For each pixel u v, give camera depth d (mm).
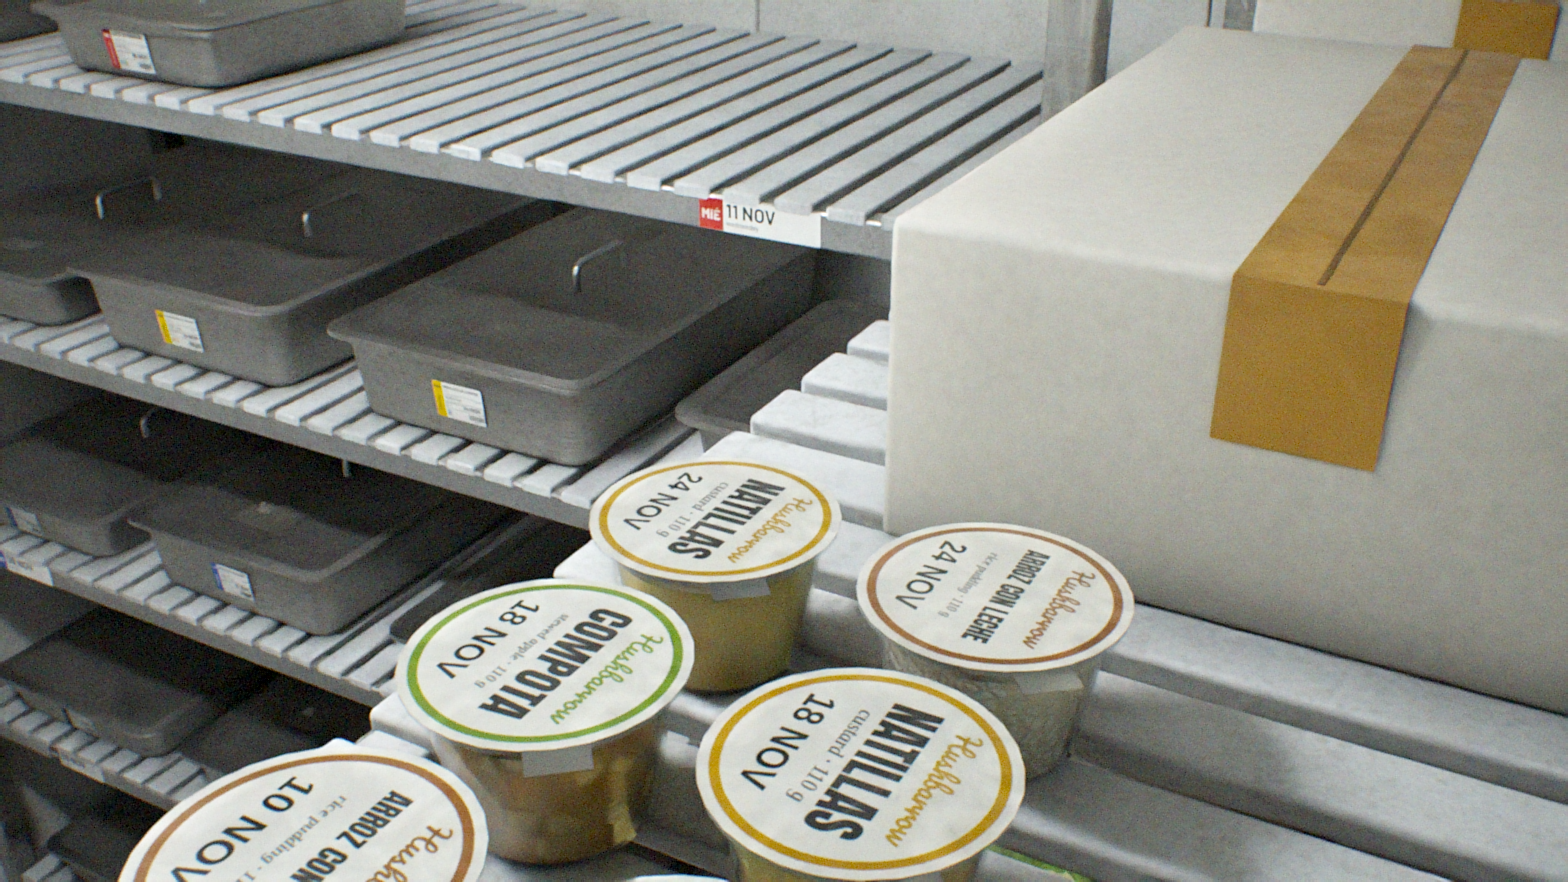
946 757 349
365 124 1354
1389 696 451
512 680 376
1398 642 455
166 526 1779
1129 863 388
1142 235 464
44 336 1737
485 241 1828
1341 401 432
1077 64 997
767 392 1369
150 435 2086
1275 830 398
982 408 493
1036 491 495
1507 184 513
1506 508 422
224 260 1686
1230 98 621
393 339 1469
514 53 1620
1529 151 549
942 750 351
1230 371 445
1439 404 420
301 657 1714
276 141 1397
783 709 366
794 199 1155
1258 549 464
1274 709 455
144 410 2159
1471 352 411
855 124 1355
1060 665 382
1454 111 601
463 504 1896
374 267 1652
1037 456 489
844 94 1466
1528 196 500
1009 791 338
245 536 1768
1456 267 439
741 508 455
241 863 317
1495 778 429
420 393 1487
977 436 498
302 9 1502
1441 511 432
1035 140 563
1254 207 490
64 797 2438
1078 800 408
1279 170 528
